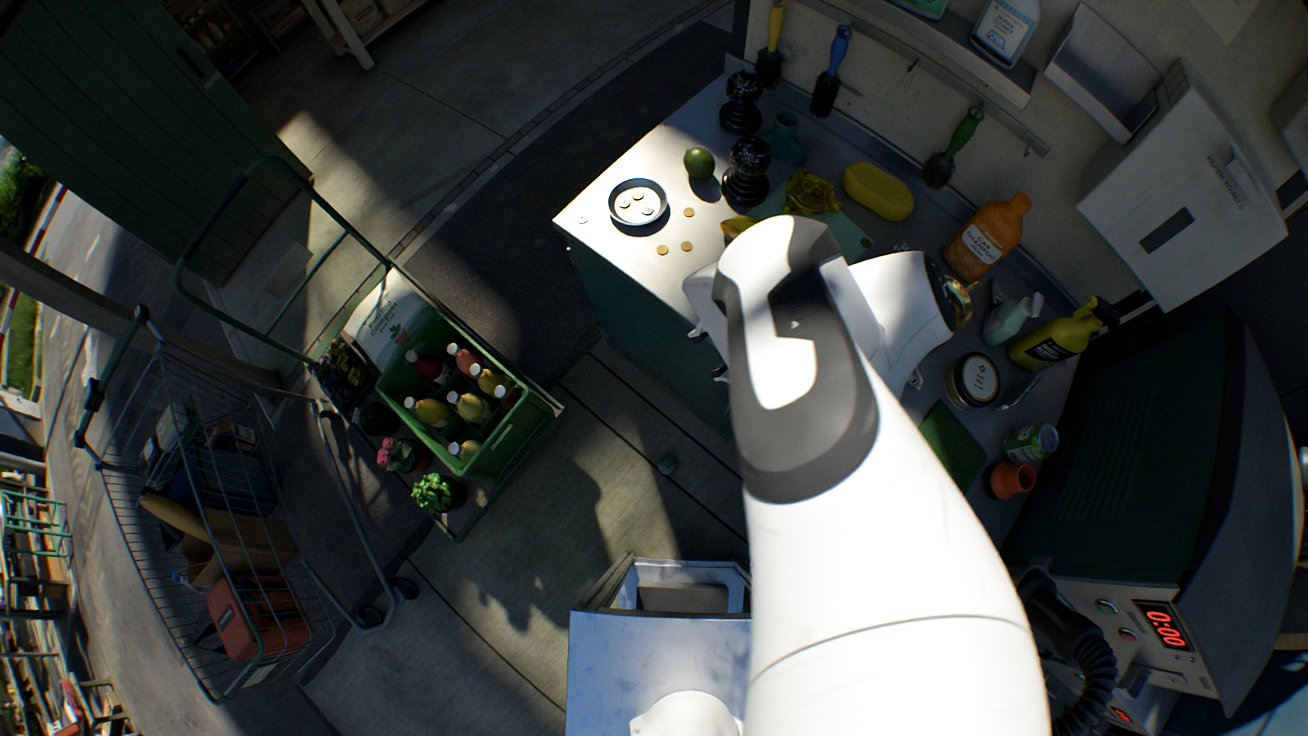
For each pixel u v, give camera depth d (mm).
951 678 84
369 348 1446
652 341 1159
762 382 194
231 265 2002
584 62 2190
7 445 1423
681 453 1624
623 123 2040
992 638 91
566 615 1501
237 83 2758
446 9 2533
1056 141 512
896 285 323
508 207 1953
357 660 1476
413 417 1265
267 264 2024
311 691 1434
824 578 133
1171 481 352
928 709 80
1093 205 449
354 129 2233
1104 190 414
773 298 234
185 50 1011
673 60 2154
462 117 2145
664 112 2044
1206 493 268
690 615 691
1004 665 83
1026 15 337
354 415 1337
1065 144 500
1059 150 519
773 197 870
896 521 130
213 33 2174
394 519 1627
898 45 614
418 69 2330
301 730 1375
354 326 1531
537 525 1592
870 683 95
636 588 1375
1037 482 724
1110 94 354
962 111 631
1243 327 261
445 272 1890
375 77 2369
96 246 2550
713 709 587
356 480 1678
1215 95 173
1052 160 546
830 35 705
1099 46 313
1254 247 195
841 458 146
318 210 2079
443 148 2092
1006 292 784
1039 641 762
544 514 1601
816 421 157
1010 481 618
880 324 326
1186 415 368
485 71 2244
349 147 2190
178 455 943
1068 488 612
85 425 726
